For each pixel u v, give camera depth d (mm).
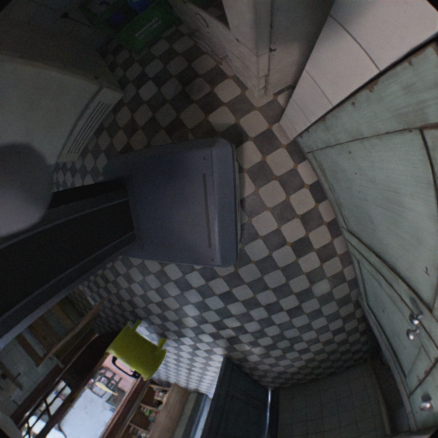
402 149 136
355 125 206
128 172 558
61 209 309
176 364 1406
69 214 333
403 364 234
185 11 304
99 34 508
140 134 772
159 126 741
